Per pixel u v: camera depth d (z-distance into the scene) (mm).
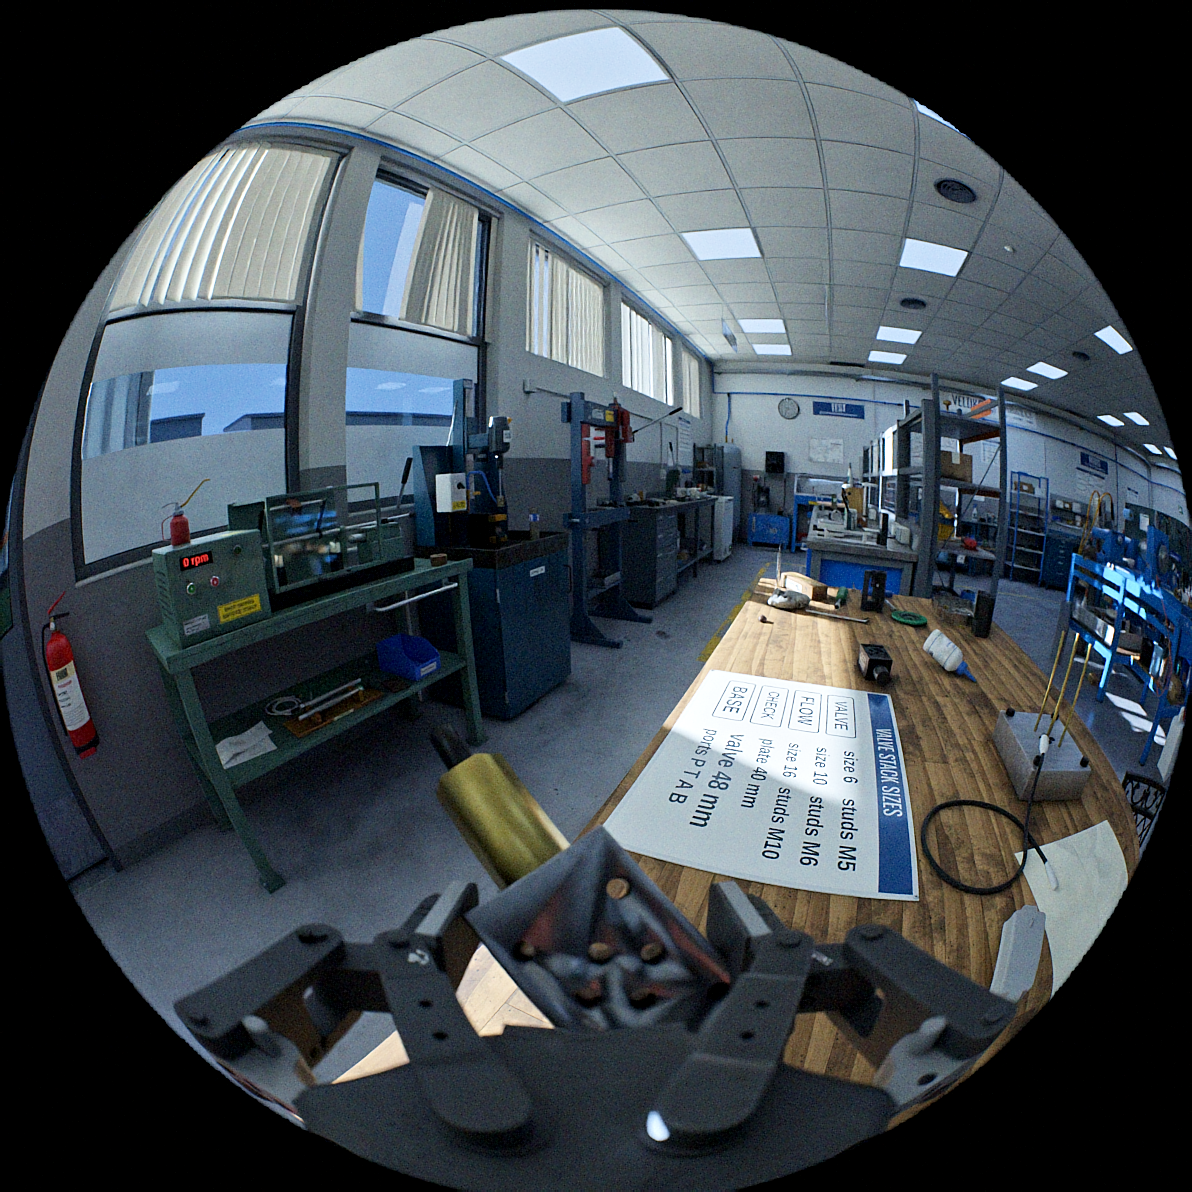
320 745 1844
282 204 1056
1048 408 4473
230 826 1268
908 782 430
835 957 71
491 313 2540
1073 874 193
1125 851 140
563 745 2085
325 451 1715
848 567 2170
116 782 865
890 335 4257
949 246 1815
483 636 2185
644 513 3920
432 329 2211
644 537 3976
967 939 206
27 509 414
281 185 978
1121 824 190
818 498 6599
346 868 1238
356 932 989
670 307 4608
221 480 1375
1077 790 289
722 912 104
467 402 2245
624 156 1740
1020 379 3965
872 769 464
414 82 765
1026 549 5148
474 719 2034
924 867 304
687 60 749
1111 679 1950
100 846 731
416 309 2011
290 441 1625
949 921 233
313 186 1139
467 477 2249
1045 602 4233
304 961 58
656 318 4877
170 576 837
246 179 771
